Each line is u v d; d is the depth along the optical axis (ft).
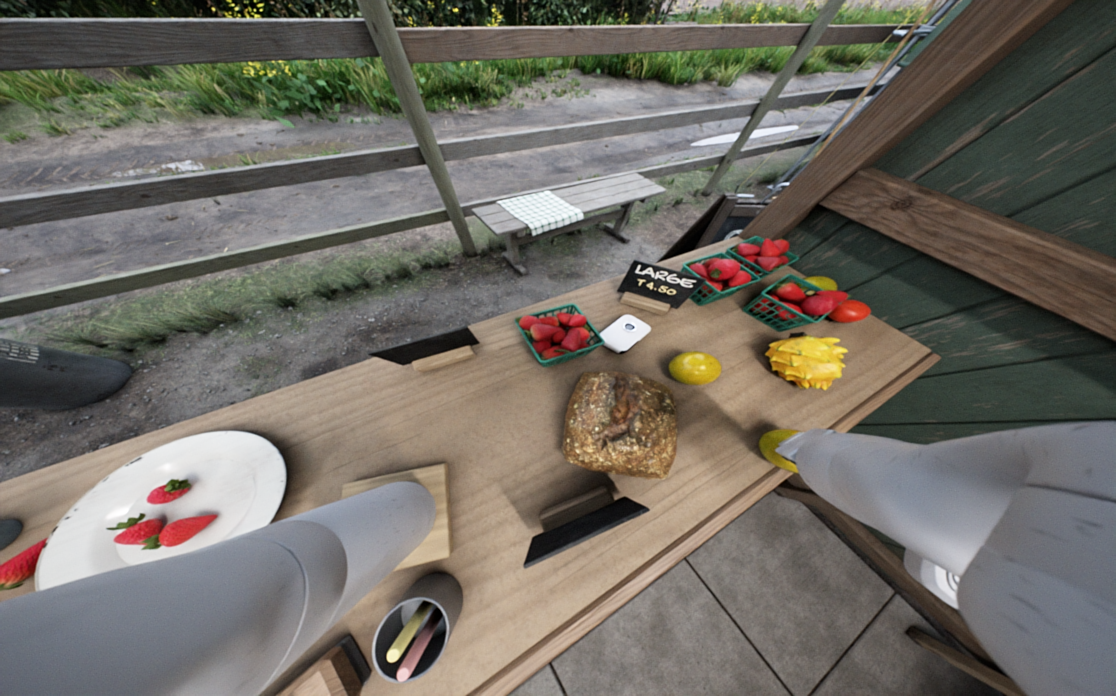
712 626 2.783
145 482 0.927
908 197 1.308
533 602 0.835
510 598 0.837
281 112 8.117
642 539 0.939
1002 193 1.176
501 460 1.057
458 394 1.199
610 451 0.877
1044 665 0.169
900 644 2.784
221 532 0.877
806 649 2.727
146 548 0.782
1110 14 0.857
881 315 1.751
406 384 1.212
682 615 2.817
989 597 0.203
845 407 1.266
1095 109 0.947
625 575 0.883
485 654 0.769
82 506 0.865
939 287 1.478
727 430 1.173
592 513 0.896
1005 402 1.523
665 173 6.432
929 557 0.340
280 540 0.458
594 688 2.507
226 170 3.075
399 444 1.069
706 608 2.857
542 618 0.816
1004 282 1.223
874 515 0.392
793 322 1.531
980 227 1.193
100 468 0.970
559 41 3.329
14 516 0.883
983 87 1.080
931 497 0.341
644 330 1.369
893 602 2.967
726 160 6.820
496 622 0.806
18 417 3.528
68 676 0.219
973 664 2.415
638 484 1.035
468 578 0.858
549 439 1.111
